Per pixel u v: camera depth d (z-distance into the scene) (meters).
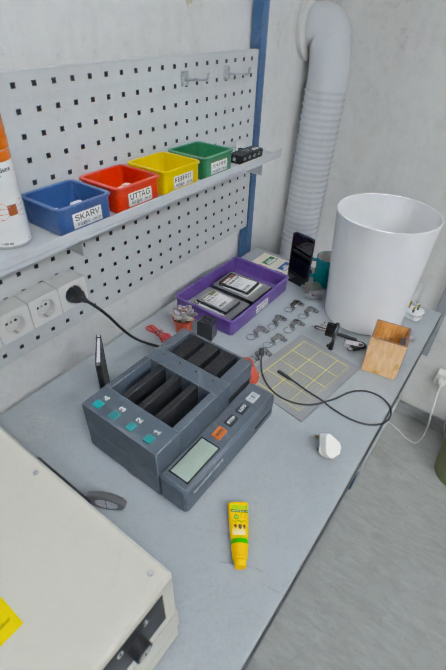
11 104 0.650
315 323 1.153
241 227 1.376
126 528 0.689
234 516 0.686
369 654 1.297
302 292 1.275
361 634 1.340
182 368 0.818
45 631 0.395
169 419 0.743
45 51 0.692
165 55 0.896
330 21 1.217
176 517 0.708
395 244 0.930
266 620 0.590
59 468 0.773
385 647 1.312
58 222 0.676
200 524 0.699
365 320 1.082
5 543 0.459
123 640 0.399
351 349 1.059
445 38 1.279
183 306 1.061
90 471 0.771
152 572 0.440
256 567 0.648
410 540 1.590
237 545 0.650
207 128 1.049
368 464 1.856
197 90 0.968
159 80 0.867
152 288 1.179
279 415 0.892
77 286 0.847
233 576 0.636
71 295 0.833
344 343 1.075
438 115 1.393
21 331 0.782
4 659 0.375
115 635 0.395
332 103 1.337
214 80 1.000
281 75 1.280
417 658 1.290
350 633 1.342
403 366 1.026
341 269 1.048
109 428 0.720
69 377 0.959
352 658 1.288
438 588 1.456
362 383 0.975
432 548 1.568
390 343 0.938
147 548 0.665
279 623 1.360
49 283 0.826
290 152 1.517
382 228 1.155
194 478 0.689
